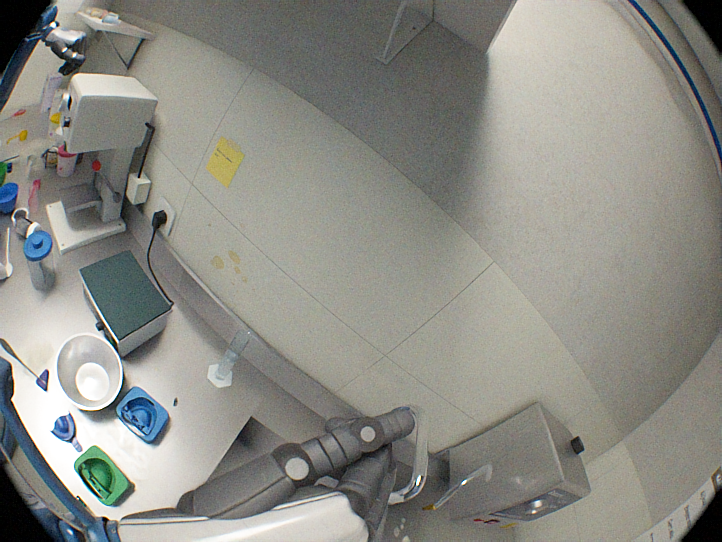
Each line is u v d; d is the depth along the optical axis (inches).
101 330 13.62
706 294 10.42
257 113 15.73
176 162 18.47
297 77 14.30
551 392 19.07
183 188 19.26
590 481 19.51
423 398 21.88
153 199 20.54
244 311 22.47
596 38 7.77
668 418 13.68
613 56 7.88
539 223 14.67
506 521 14.06
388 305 19.08
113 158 15.12
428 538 17.66
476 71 12.06
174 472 11.05
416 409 16.80
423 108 13.78
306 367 23.30
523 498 11.93
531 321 17.15
